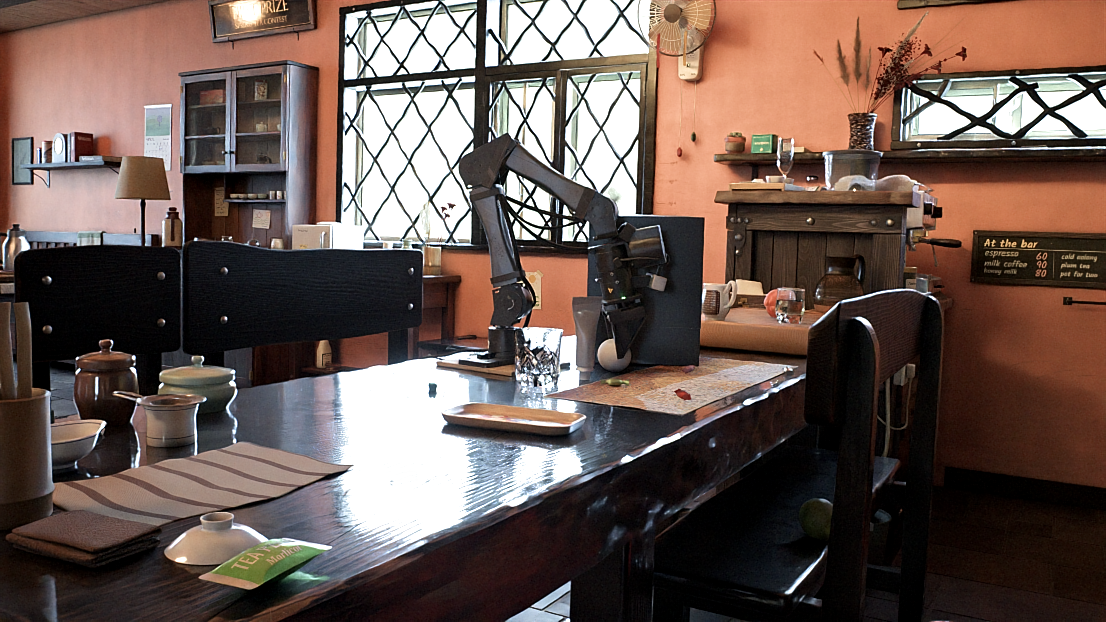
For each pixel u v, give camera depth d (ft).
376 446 3.378
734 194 9.399
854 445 4.477
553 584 2.880
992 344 11.714
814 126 12.757
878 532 8.275
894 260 8.754
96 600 1.882
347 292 9.548
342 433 3.579
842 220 8.986
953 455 12.026
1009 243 11.525
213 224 19.255
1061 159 10.874
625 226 5.330
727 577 4.672
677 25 13.047
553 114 15.099
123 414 3.573
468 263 15.961
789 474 6.845
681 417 4.131
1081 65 11.019
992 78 11.630
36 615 1.794
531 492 2.828
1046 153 10.708
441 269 16.274
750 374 5.532
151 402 3.313
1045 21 11.196
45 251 6.655
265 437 3.462
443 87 16.071
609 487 3.218
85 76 21.547
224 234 19.090
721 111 13.448
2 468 2.278
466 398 4.453
